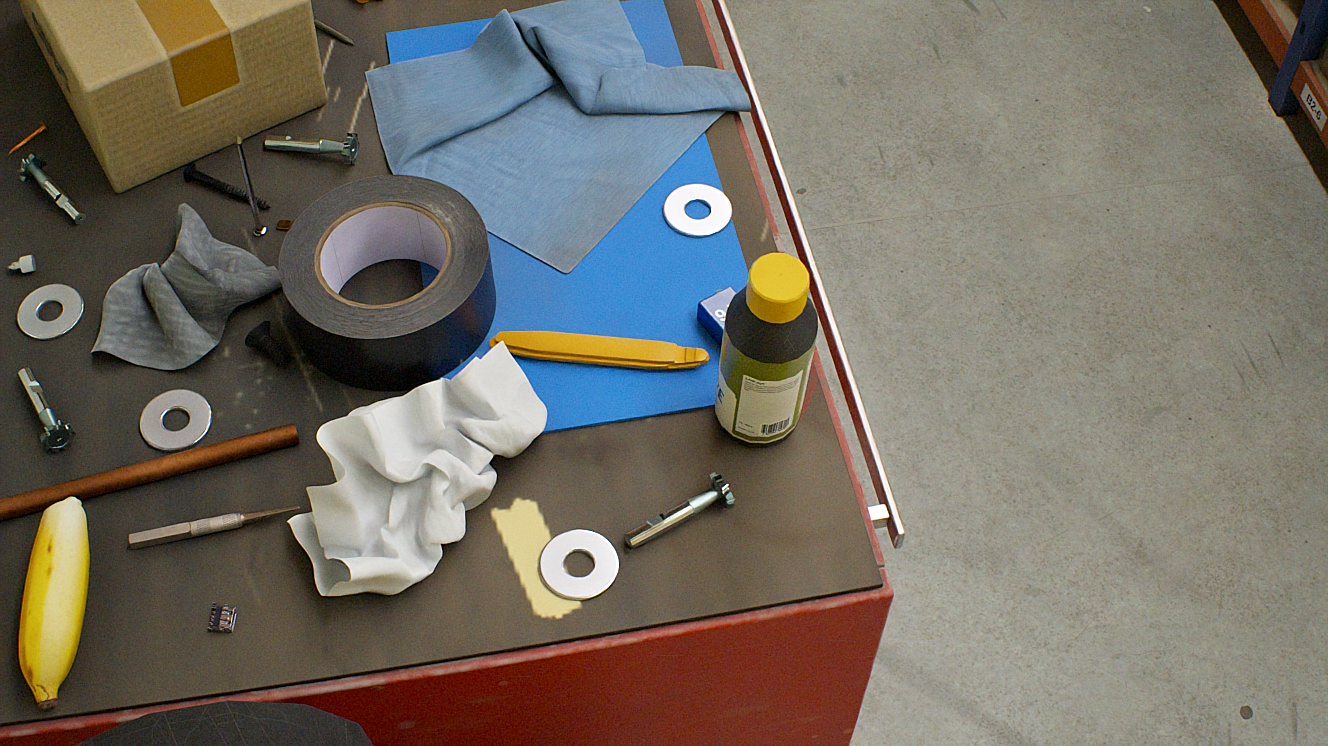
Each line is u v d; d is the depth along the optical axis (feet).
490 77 3.783
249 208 3.576
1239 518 6.773
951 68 8.296
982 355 7.250
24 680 2.915
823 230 7.652
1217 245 7.646
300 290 3.230
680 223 3.536
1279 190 7.865
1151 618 6.500
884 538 6.712
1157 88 8.255
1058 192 7.818
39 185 3.616
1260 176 7.916
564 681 3.079
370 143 3.689
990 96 8.185
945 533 6.727
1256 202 7.814
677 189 3.592
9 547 3.076
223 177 3.628
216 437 3.230
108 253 3.501
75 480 3.123
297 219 3.335
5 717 2.870
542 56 3.758
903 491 6.842
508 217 3.547
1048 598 6.554
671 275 3.465
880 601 3.071
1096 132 8.058
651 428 3.255
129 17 3.458
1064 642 6.439
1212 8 8.639
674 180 3.619
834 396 7.114
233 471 3.185
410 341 3.183
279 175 3.632
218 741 2.443
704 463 3.210
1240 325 7.370
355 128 3.716
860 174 7.859
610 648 3.007
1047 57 8.364
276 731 2.494
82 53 3.394
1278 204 7.811
